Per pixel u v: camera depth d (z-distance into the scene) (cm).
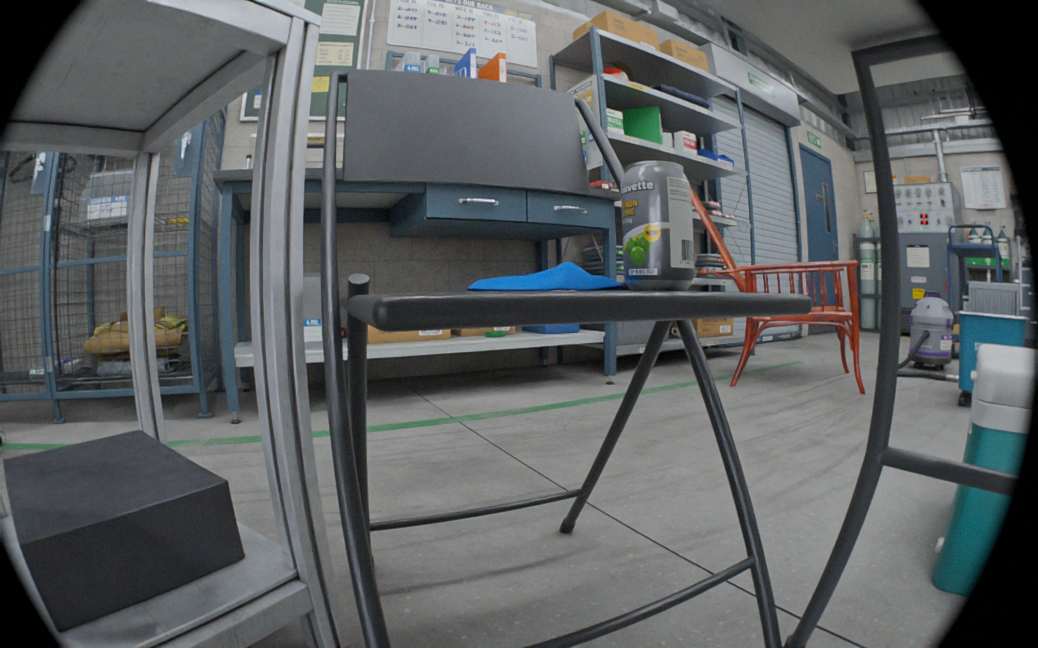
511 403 189.9
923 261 363.9
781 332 388.1
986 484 21.2
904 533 60.0
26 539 22.0
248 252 208.9
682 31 308.6
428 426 157.8
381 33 224.1
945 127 332.1
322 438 141.5
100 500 33.4
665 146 253.1
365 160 60.4
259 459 118.8
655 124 261.3
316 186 158.5
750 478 100.8
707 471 108.5
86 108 42.4
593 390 210.8
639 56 257.6
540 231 221.2
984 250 202.3
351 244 231.5
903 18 21.7
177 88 47.1
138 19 25.1
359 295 39.3
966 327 121.8
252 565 43.9
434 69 212.3
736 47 371.8
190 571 38.2
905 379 189.2
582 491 76.9
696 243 337.0
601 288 40.4
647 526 83.8
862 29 26.2
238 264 200.4
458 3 240.0
